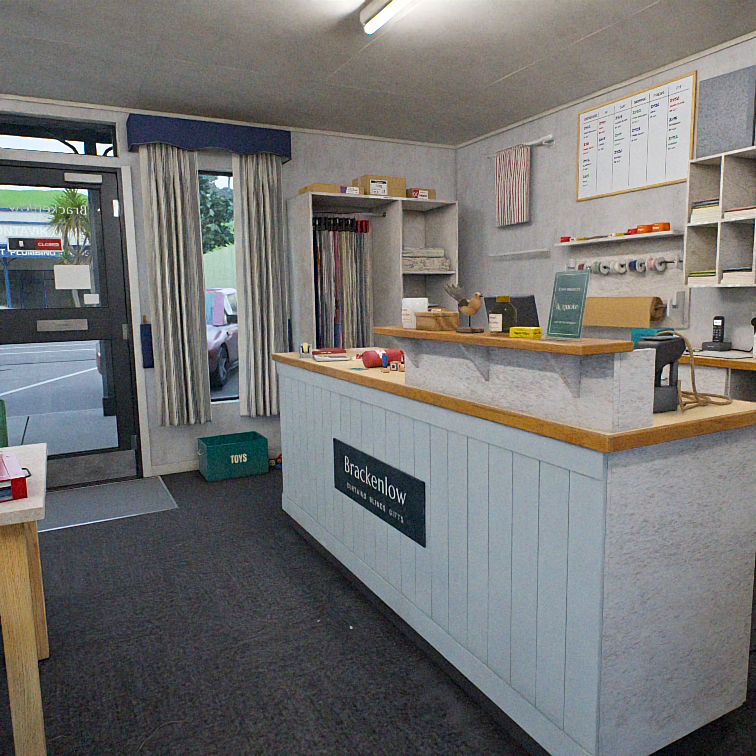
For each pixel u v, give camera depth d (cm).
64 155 375.0
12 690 151.4
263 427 453.7
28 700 153.3
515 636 159.8
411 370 198.5
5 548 147.3
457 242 462.7
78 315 389.2
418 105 393.7
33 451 198.6
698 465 144.1
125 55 303.6
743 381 276.4
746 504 155.1
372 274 481.2
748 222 288.3
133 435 412.5
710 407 153.0
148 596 250.8
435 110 405.2
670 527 141.7
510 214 441.7
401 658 205.0
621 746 142.0
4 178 362.9
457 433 176.2
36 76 329.9
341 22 271.3
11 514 142.7
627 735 142.6
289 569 273.1
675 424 134.8
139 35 280.8
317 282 418.9
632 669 140.8
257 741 168.1
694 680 152.8
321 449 271.6
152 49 296.9
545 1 255.3
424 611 201.3
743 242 293.6
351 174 464.7
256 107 391.5
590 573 134.7
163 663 204.7
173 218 392.3
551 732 149.0
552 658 147.8
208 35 282.2
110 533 318.9
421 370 193.0
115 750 165.7
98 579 266.9
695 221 296.6
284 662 204.0
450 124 439.8
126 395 407.8
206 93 362.7
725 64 303.3
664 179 337.2
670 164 333.3
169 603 244.8
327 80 344.6
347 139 460.1
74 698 187.6
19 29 272.2
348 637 218.1
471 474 171.7
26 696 153.0
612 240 354.5
